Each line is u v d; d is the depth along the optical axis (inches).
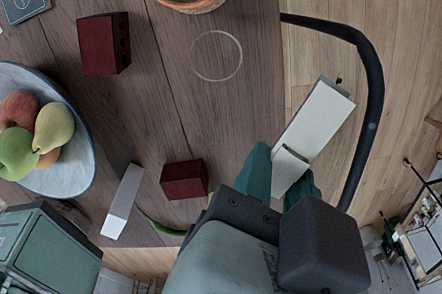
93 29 8.47
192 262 2.74
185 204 19.37
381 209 69.32
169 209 19.89
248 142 15.06
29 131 11.21
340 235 2.93
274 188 6.99
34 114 11.21
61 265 15.88
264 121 13.99
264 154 6.26
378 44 34.84
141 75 12.03
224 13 9.93
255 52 11.22
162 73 11.99
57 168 14.69
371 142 10.19
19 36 9.73
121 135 14.70
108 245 25.31
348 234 3.03
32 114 11.02
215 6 9.55
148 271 101.75
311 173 6.70
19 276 11.64
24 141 9.85
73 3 9.07
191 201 19.09
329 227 2.96
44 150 10.37
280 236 3.47
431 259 56.59
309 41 35.96
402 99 41.97
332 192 15.50
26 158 9.90
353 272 2.46
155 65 11.68
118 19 8.84
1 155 8.69
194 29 10.46
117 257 92.80
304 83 41.33
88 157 13.48
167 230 20.76
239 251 3.03
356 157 11.21
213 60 11.55
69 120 11.89
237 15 9.99
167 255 88.21
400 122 45.98
